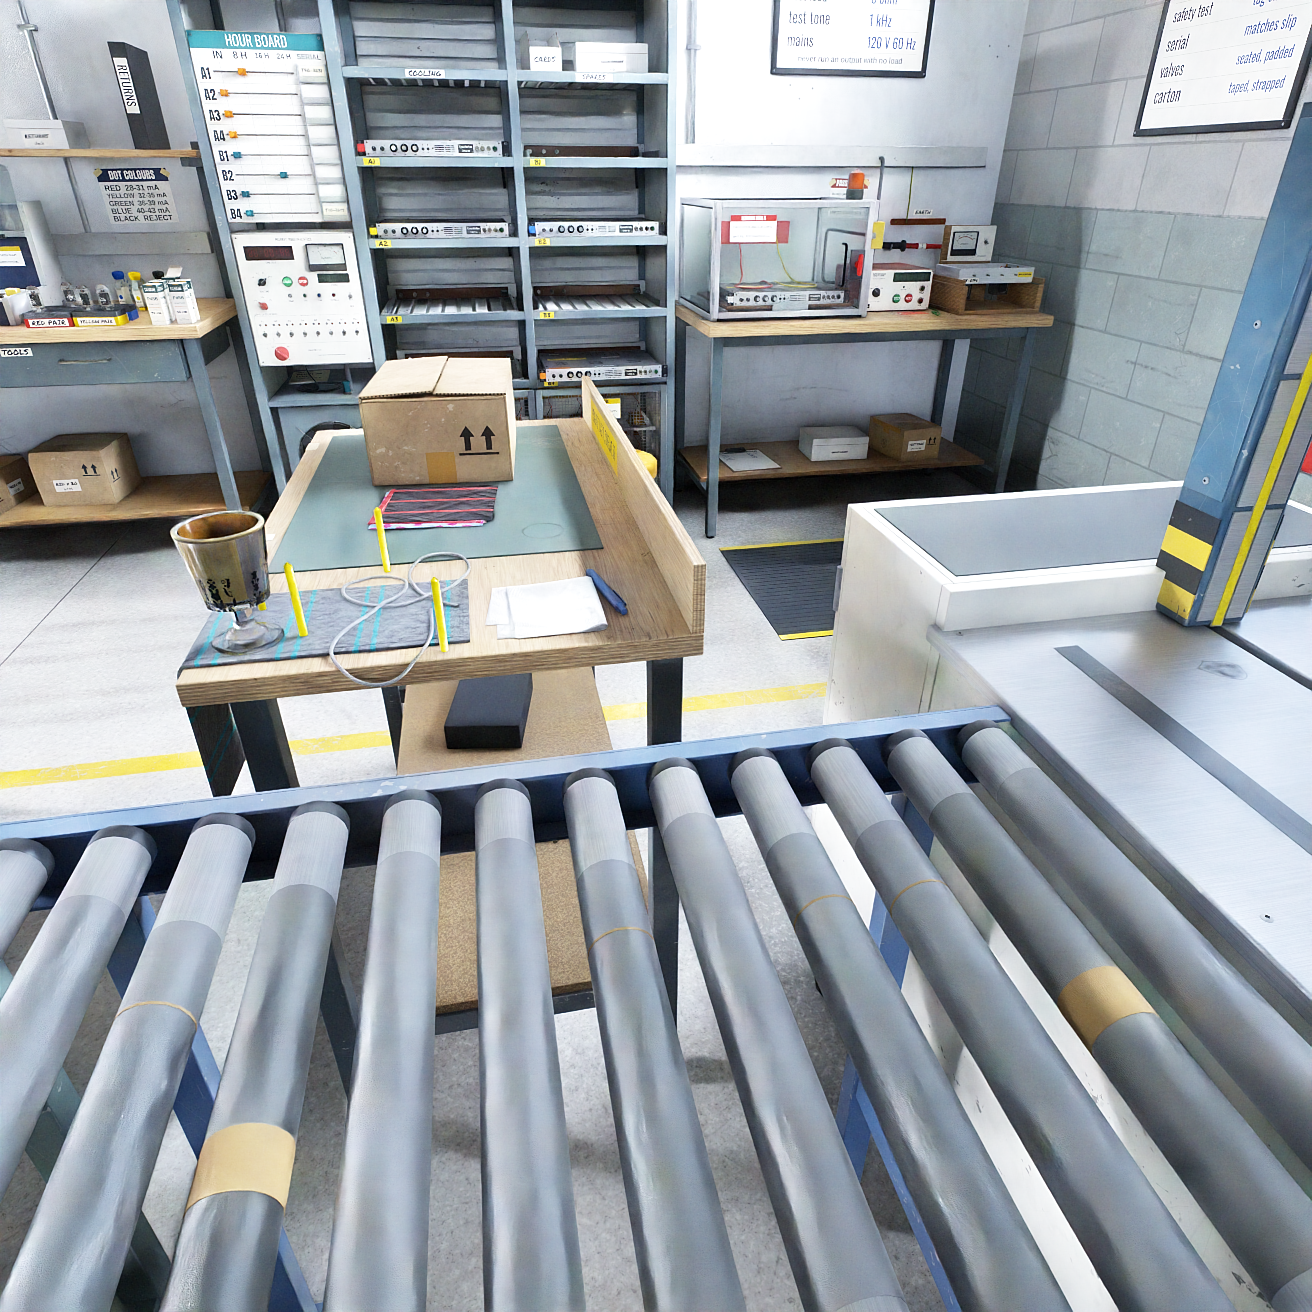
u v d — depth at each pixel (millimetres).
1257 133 2511
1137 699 841
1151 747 771
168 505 3275
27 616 2914
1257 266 835
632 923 591
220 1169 443
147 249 3202
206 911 606
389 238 2868
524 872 637
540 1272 402
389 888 619
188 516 3746
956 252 3472
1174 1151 473
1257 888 619
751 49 3324
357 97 3106
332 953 1148
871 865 663
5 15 2847
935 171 3679
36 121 2811
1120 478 3196
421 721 1904
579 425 1821
